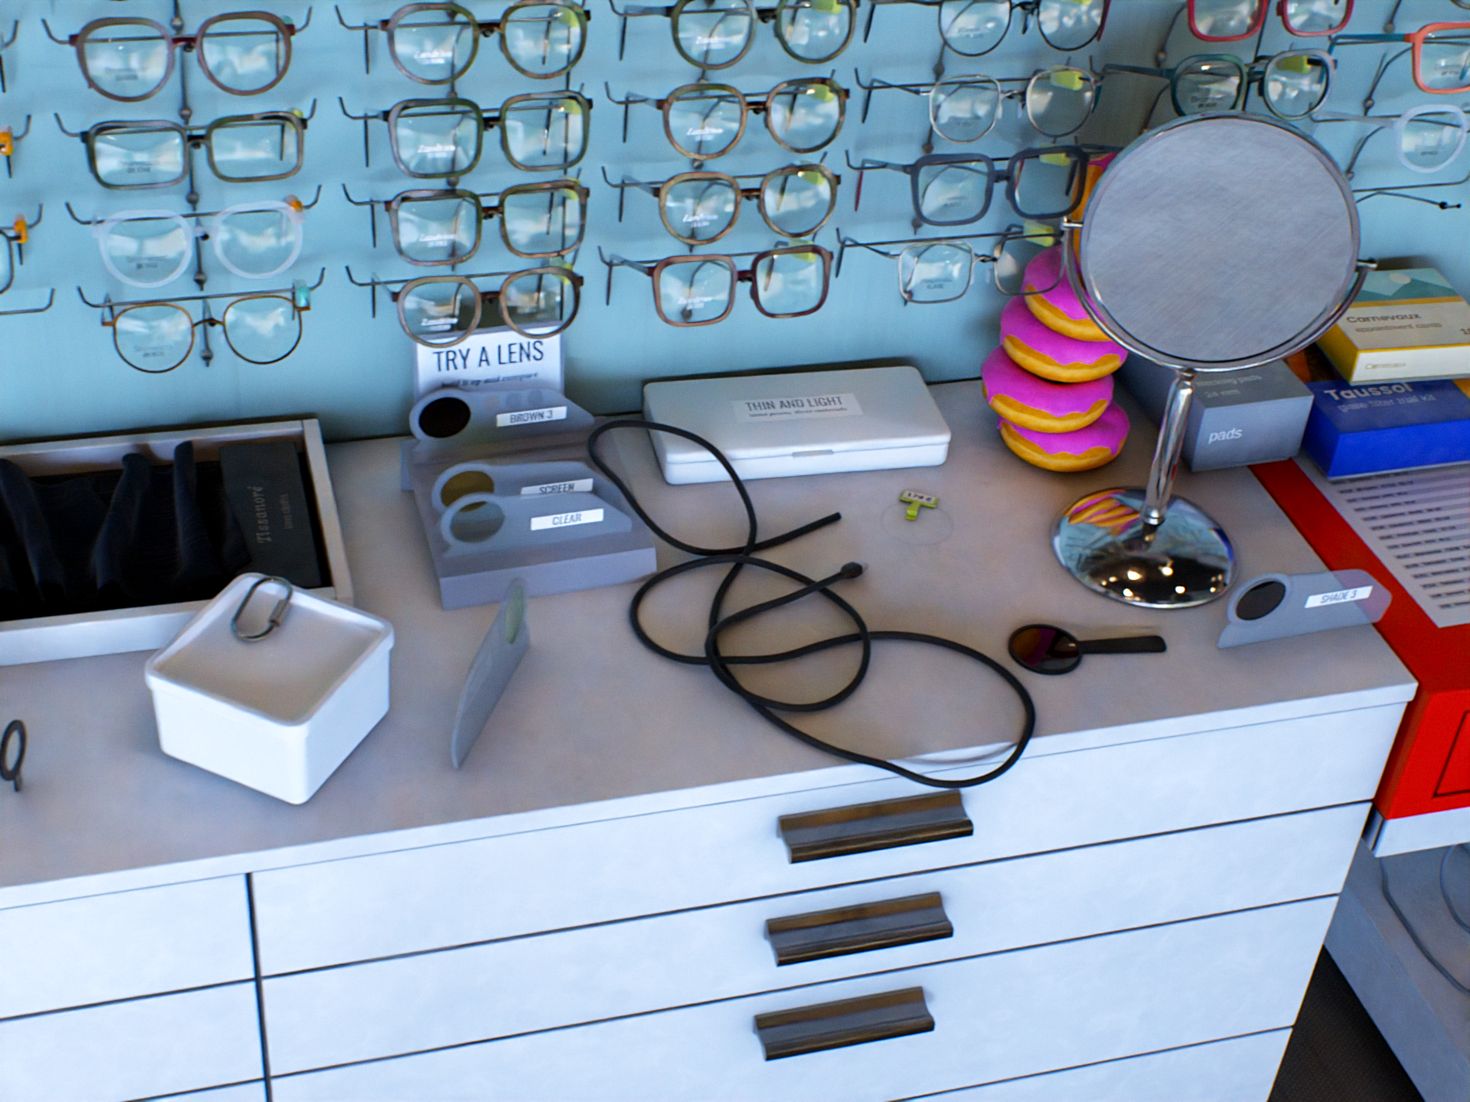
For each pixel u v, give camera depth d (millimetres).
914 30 1576
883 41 1574
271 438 1609
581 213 1435
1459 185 1808
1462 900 2253
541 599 1517
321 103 1483
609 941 1447
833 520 1611
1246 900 1617
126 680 1419
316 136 1497
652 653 1479
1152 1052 1711
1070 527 1603
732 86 1415
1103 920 1584
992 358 1678
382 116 1362
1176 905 1597
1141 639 1525
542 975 1450
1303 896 1634
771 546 1583
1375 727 1534
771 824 1421
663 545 1577
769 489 1642
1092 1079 1706
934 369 1774
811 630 1511
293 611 1386
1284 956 1676
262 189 1510
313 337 1594
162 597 1469
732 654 1485
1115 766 1481
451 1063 1479
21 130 1436
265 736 1306
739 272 1500
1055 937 1580
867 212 1661
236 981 1377
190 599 1476
